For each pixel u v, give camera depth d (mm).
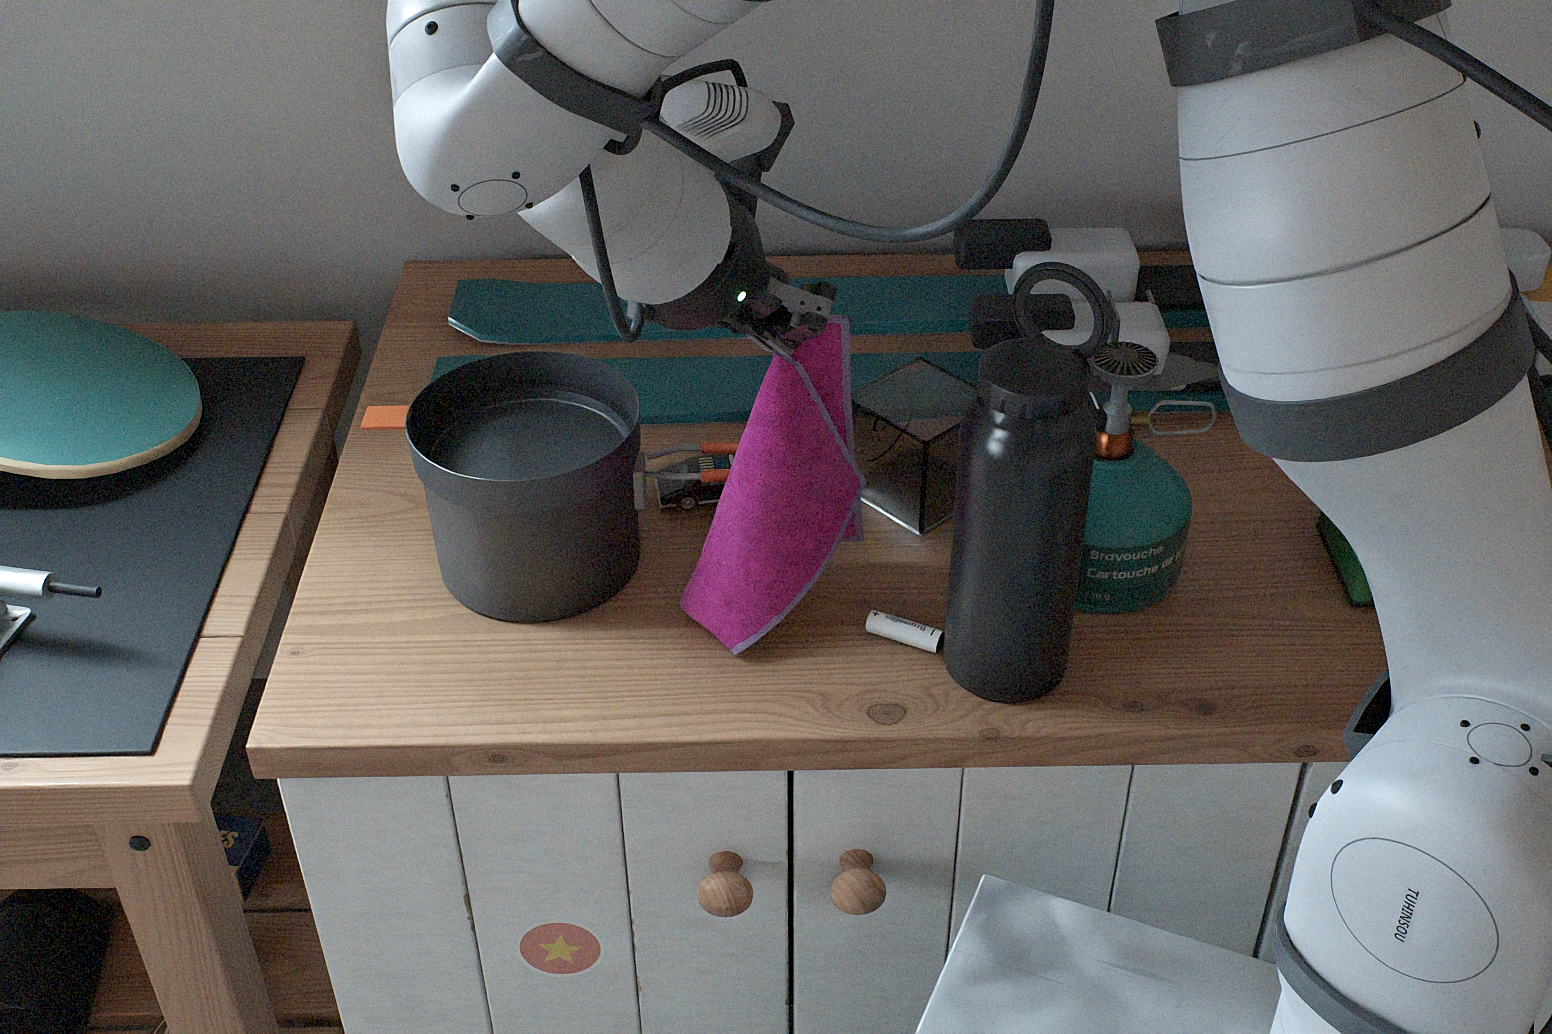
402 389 1297
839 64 1205
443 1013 1164
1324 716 1006
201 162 1333
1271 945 1132
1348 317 507
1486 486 540
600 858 1069
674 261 783
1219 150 518
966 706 1015
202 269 1533
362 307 1626
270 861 1657
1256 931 1123
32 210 1411
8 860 1129
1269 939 1128
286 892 1626
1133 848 1071
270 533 1220
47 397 1262
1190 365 1006
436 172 643
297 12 1129
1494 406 523
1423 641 612
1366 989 610
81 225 1440
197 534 1213
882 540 1144
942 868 1080
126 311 1626
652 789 1032
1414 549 569
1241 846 1071
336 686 1033
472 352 1339
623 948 1124
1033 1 1130
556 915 1102
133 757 1042
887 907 1102
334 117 1267
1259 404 538
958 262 1341
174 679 1092
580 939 1117
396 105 652
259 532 1221
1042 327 1237
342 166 1343
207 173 1351
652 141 740
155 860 1112
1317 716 1006
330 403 1368
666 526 1158
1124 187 1402
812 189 1396
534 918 1104
